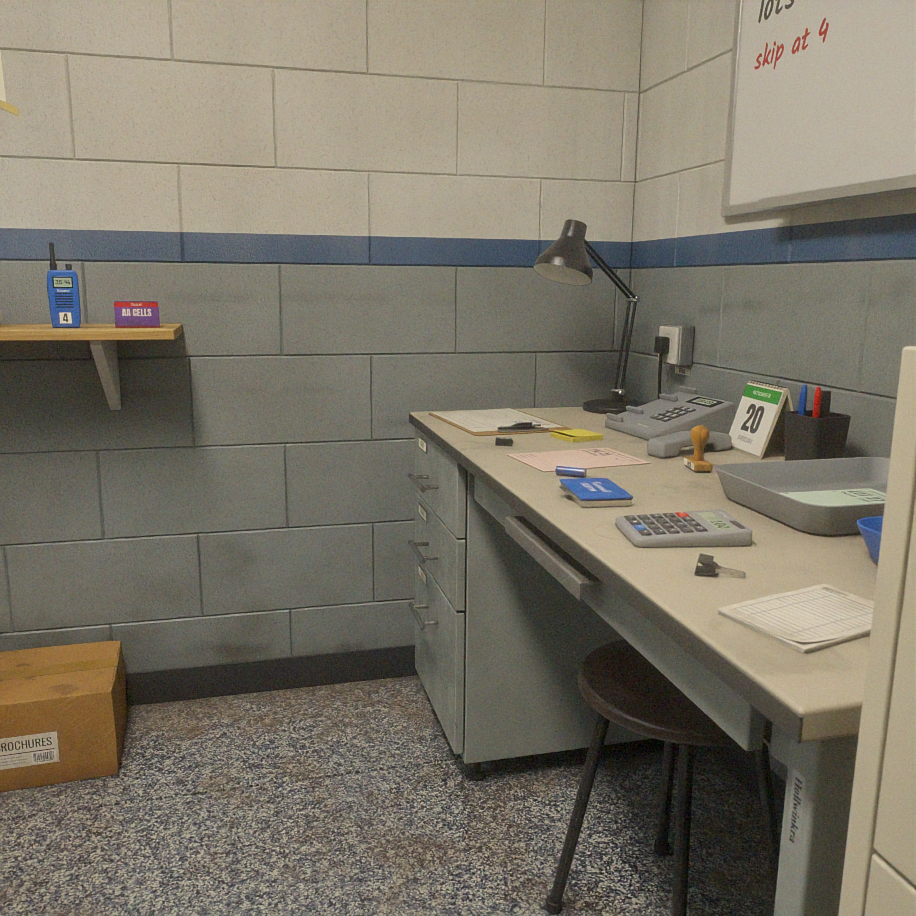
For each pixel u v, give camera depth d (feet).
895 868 1.860
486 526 5.496
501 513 4.692
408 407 7.067
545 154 6.936
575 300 7.246
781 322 5.315
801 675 2.210
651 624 2.975
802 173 4.992
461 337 7.062
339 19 6.349
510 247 7.014
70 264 5.680
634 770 6.097
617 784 5.924
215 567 6.927
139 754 6.249
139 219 6.279
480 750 5.811
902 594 1.796
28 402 6.336
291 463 6.917
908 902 1.804
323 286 6.703
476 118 6.742
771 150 5.272
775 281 5.356
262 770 6.058
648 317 7.049
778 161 5.208
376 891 4.862
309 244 6.614
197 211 6.366
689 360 6.365
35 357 6.290
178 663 7.010
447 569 5.754
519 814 5.579
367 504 7.144
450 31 6.564
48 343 6.291
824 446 4.468
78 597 6.705
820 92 4.811
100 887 4.876
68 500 6.543
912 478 1.747
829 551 3.248
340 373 6.871
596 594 3.440
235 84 6.261
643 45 6.938
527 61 6.754
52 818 5.497
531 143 6.890
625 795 5.797
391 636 7.433
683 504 3.928
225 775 5.992
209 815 5.542
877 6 4.362
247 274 6.543
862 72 4.484
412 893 4.849
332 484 7.035
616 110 7.010
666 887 4.914
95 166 6.138
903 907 1.819
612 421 5.933
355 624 7.328
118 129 6.128
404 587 7.372
